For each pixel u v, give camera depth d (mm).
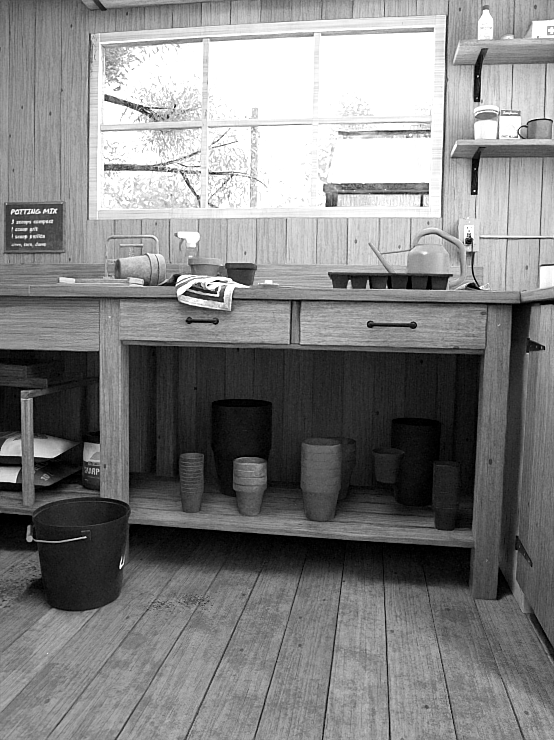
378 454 1875
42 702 1250
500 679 1366
